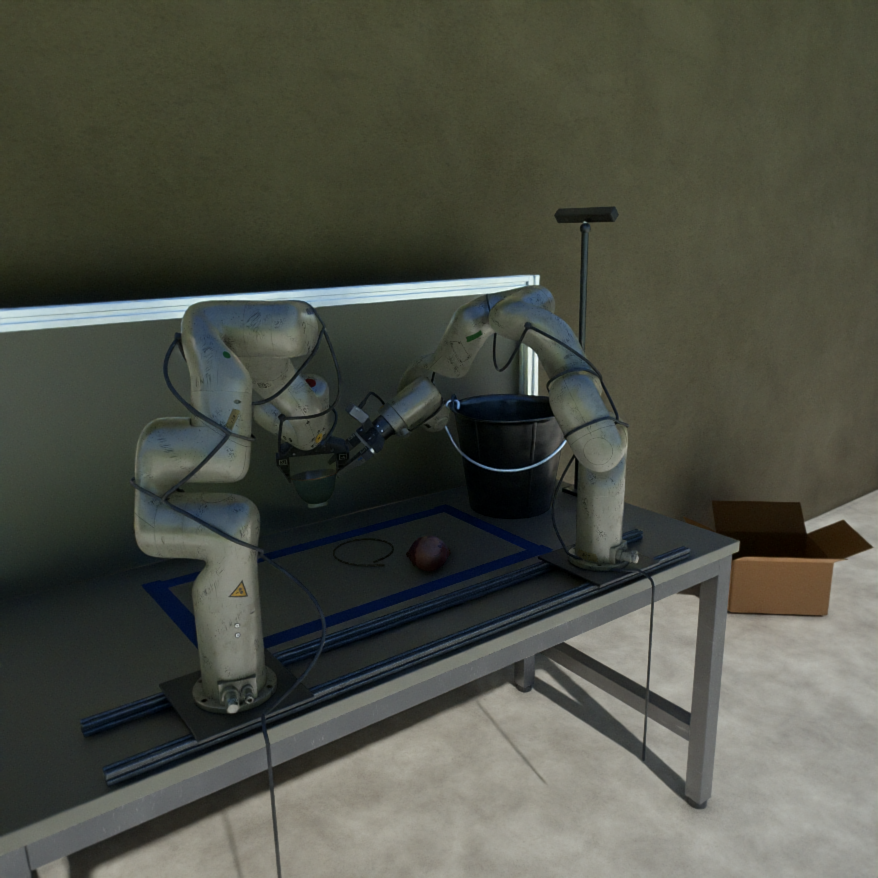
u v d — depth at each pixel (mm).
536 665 2639
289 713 1180
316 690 1208
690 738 1948
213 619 1121
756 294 3175
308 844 1887
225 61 1727
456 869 1805
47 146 1553
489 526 1914
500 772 2124
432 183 2121
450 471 2188
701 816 1952
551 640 1497
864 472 4121
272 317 1143
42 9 1502
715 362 3095
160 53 1644
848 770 2105
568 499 2094
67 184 1587
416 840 1893
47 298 1607
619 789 2051
